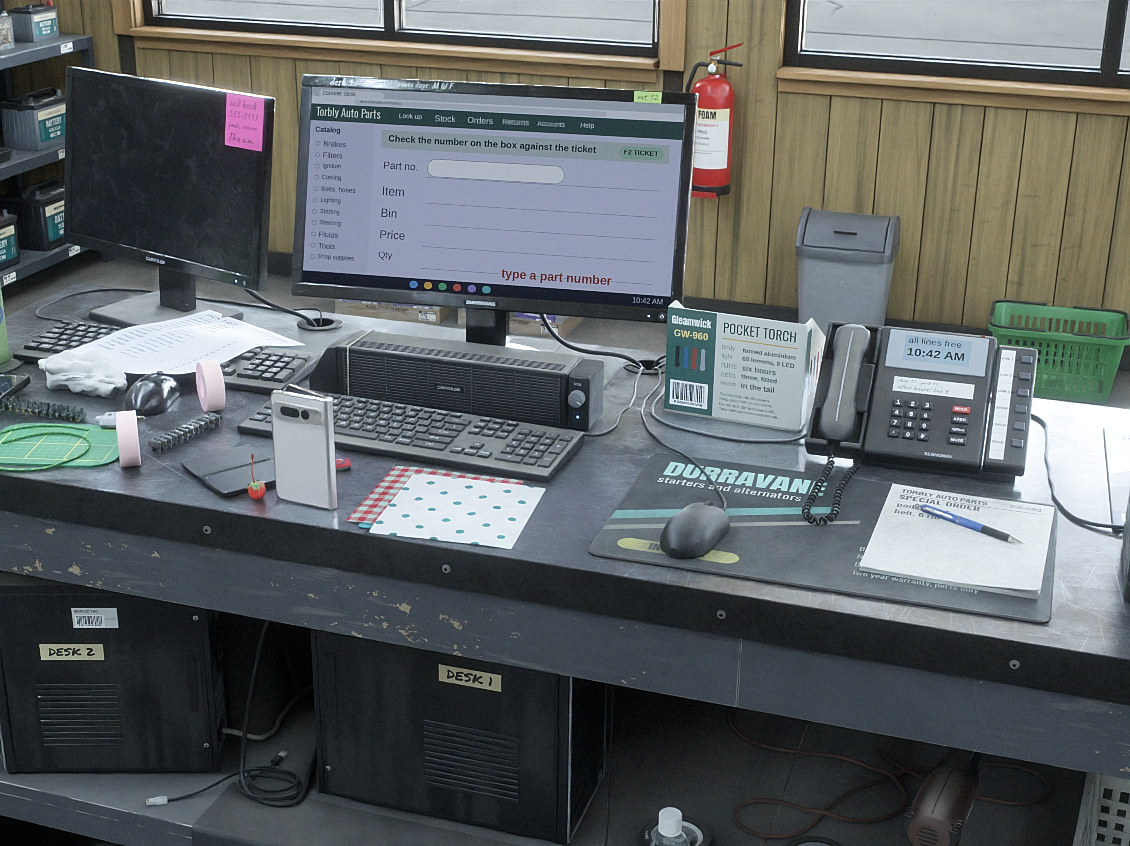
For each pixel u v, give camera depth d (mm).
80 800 2169
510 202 2262
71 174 2573
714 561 1755
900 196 5360
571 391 2091
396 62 5768
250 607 1915
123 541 1943
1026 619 1641
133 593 1967
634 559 1759
